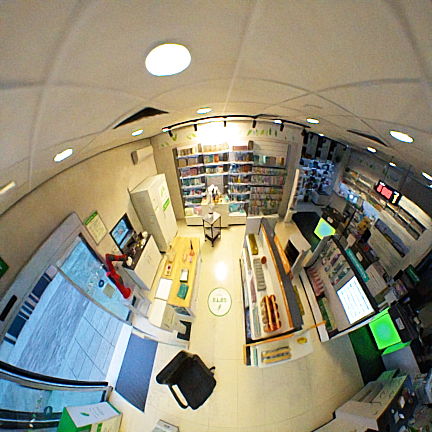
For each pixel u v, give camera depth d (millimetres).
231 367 1283
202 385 883
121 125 733
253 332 1210
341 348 722
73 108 179
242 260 2380
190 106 959
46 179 468
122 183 2012
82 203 1087
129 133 1227
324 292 1426
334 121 610
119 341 1500
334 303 1104
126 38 101
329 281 1342
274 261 1348
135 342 1561
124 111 513
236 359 1366
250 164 2994
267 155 2839
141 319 1945
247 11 85
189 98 717
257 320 1192
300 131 2234
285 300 959
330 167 3305
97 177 1352
